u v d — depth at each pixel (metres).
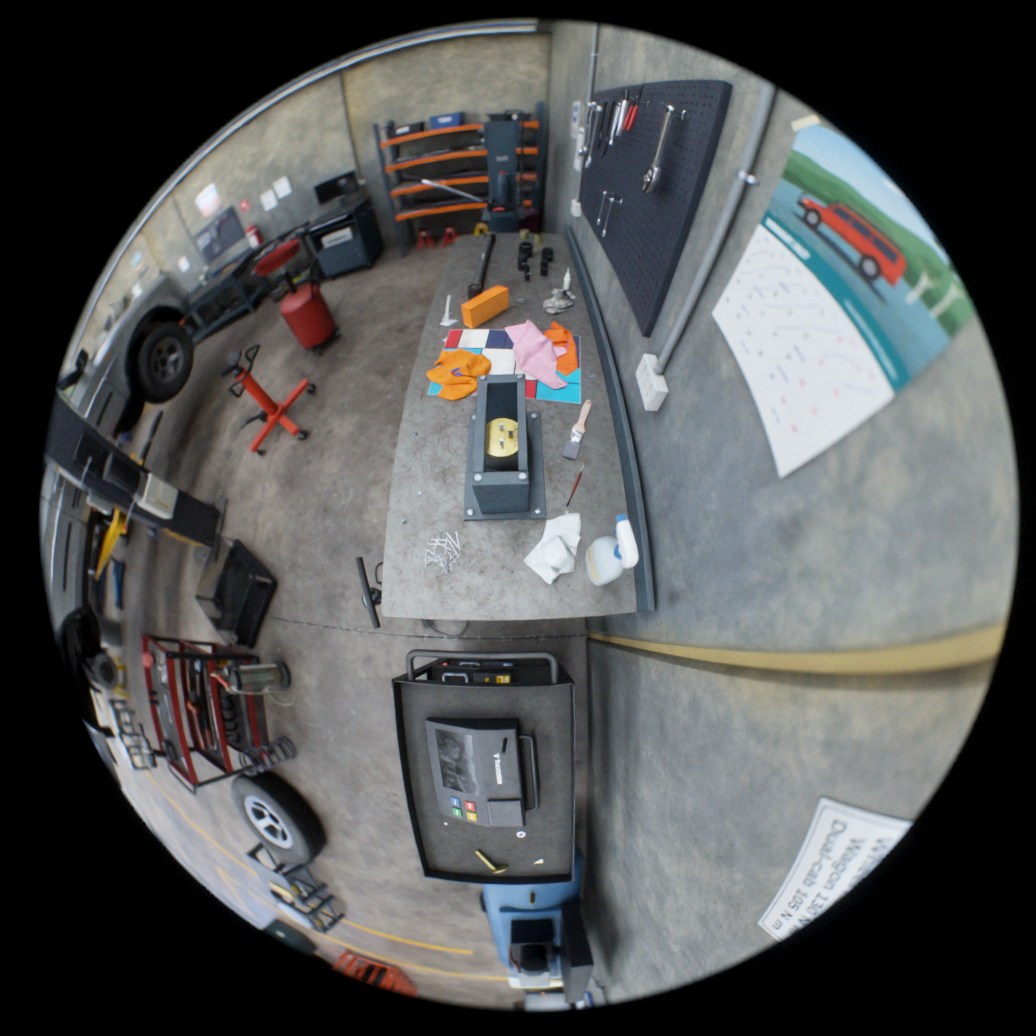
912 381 0.092
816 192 0.085
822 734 0.176
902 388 0.107
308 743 1.295
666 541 0.684
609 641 1.200
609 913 0.502
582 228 1.118
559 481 0.894
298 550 1.698
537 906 0.569
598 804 1.050
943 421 0.065
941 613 0.067
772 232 0.194
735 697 0.370
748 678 0.351
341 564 1.685
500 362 1.032
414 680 0.772
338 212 1.875
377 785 1.254
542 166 2.062
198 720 0.829
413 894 0.893
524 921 0.494
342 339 2.307
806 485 0.268
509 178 1.190
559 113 0.917
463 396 0.973
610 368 0.938
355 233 2.262
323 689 1.435
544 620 1.630
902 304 0.068
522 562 0.821
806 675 0.244
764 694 0.304
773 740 0.255
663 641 0.688
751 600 0.373
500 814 0.575
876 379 0.137
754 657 0.362
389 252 2.909
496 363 1.030
